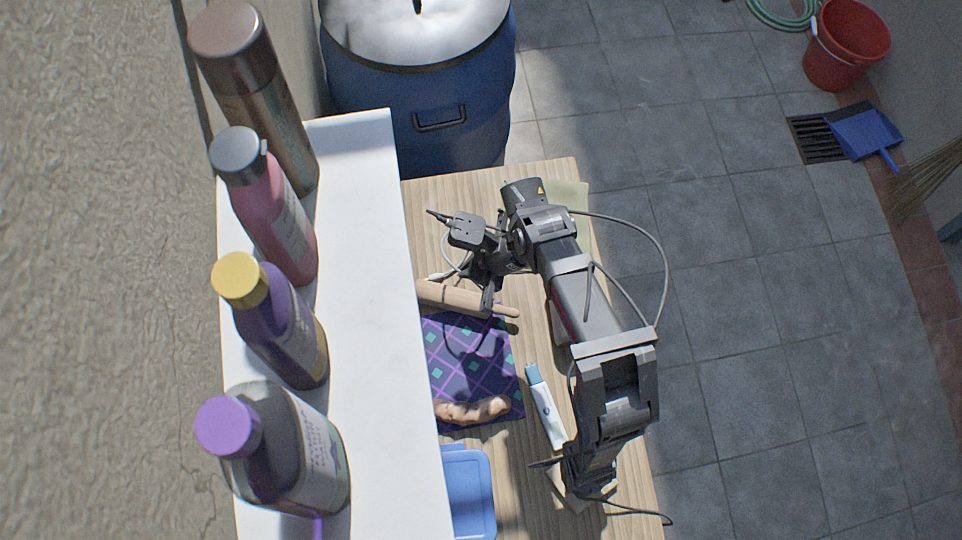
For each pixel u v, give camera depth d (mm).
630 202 2209
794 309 2086
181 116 630
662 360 2023
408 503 608
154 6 574
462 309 1196
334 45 1471
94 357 392
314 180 713
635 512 1107
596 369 725
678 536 1837
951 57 1949
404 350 660
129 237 475
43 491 303
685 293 2100
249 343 499
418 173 1815
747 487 1887
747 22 2505
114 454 394
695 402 1977
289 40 1371
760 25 2503
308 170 689
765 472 1902
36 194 346
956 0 1859
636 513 1107
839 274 2131
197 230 640
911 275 2134
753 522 1849
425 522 602
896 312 2085
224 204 713
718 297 2097
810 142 2313
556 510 1108
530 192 955
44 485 306
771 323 2068
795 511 1859
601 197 2214
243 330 491
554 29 2462
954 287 2120
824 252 2158
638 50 2435
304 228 630
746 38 2474
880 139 2324
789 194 2233
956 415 1957
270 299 486
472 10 1468
